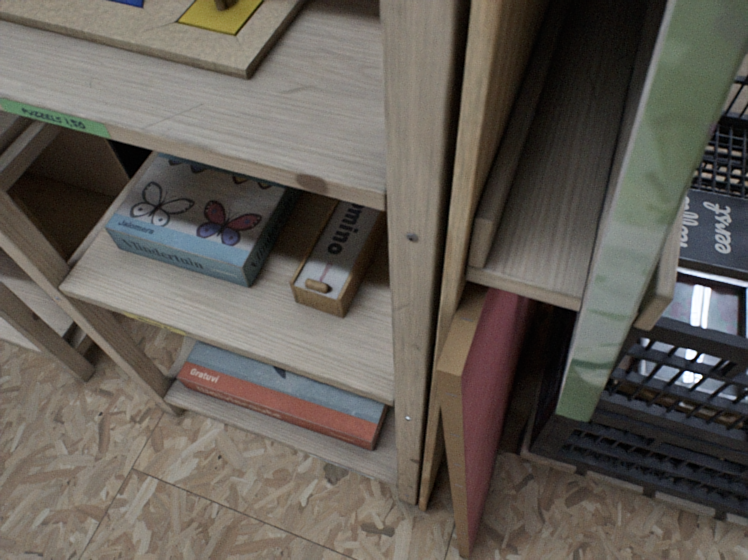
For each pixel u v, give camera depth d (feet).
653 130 0.519
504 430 3.600
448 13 0.771
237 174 2.478
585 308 0.800
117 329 2.868
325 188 1.193
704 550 3.199
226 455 3.595
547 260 1.253
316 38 1.405
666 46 0.455
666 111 0.500
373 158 1.188
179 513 3.425
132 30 1.403
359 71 1.334
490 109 0.905
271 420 3.359
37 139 3.004
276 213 2.397
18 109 1.366
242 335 2.249
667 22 0.457
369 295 2.319
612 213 0.646
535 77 1.321
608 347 0.831
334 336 2.229
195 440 3.653
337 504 3.412
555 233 1.290
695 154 0.524
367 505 3.402
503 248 1.275
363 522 3.354
